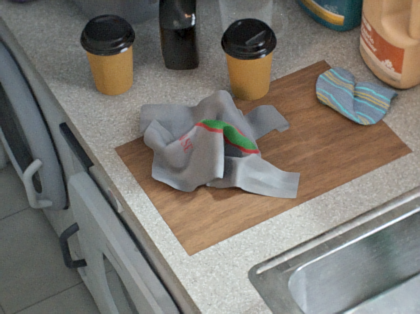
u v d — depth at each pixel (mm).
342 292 1719
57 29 2015
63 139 2217
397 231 1690
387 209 1681
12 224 2873
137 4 1968
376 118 1810
